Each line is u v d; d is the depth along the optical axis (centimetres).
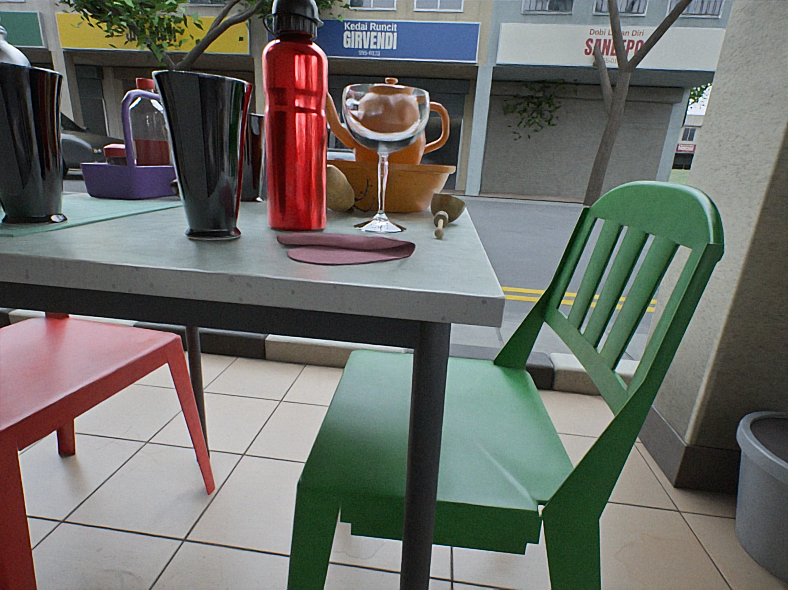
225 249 40.2
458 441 65.7
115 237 42.6
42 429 67.2
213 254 38.0
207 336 183.9
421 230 57.9
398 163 75.3
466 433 67.8
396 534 56.3
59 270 34.2
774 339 107.1
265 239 45.9
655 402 136.6
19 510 64.4
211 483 110.3
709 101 122.2
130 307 38.8
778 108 96.2
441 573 92.4
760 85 102.5
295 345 180.1
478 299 30.7
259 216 62.2
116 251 37.1
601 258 70.1
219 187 41.9
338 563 93.6
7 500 62.7
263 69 47.3
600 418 154.1
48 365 81.0
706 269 44.2
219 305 37.6
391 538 56.6
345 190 63.9
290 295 32.4
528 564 95.7
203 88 37.8
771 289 103.6
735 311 106.2
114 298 38.7
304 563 56.9
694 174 126.3
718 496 119.5
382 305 31.8
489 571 93.6
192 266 33.7
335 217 65.7
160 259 35.3
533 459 62.4
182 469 118.1
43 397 70.3
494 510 52.8
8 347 87.0
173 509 104.9
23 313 193.0
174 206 65.6
